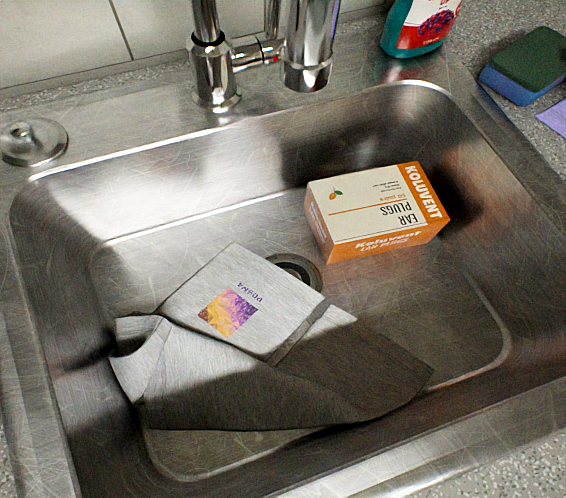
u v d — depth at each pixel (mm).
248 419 500
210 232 613
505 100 506
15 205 442
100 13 448
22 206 452
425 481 340
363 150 619
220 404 503
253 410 500
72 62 489
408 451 349
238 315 561
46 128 462
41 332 388
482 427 358
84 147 462
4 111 478
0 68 467
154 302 570
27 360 371
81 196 501
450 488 342
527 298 513
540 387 375
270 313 562
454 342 558
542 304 495
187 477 487
